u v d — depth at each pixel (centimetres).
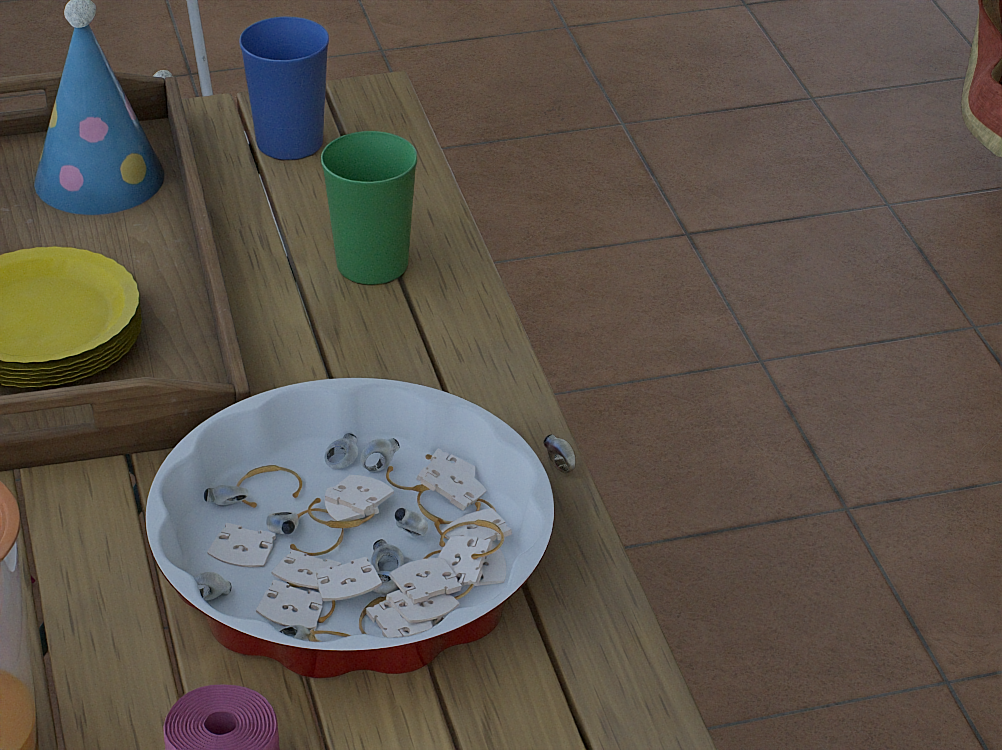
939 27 374.2
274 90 199.6
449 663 156.1
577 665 156.0
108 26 372.0
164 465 164.3
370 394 172.0
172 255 191.5
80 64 191.9
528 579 162.6
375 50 366.8
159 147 204.5
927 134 348.7
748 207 332.9
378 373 180.8
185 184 197.1
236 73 360.9
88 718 151.8
